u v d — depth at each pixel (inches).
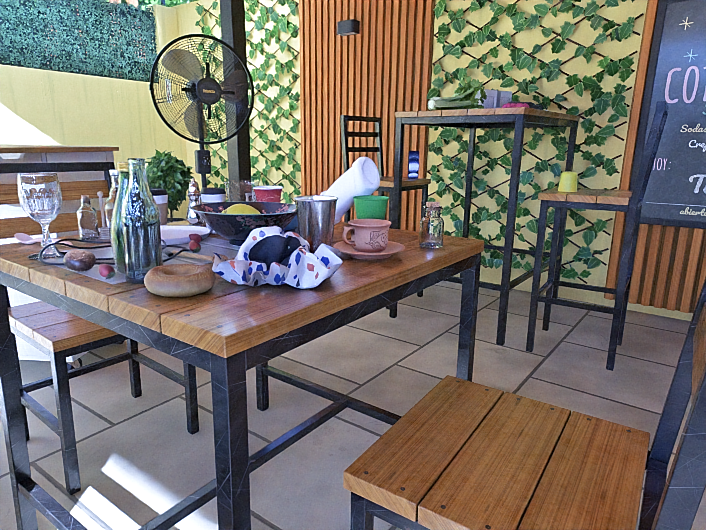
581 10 111.56
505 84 123.03
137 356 72.16
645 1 105.25
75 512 52.23
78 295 31.95
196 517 51.45
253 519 51.18
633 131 109.21
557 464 31.81
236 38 123.14
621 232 113.97
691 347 32.15
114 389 77.36
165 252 39.63
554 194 85.04
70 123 169.32
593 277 120.32
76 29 168.53
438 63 134.07
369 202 44.43
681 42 100.95
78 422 68.45
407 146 142.59
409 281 37.30
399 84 140.68
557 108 118.51
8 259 38.31
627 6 107.19
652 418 71.11
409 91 139.21
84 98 171.70
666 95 103.80
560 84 117.26
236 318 26.10
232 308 27.65
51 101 163.94
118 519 51.24
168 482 56.60
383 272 35.65
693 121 101.96
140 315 27.83
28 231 61.75
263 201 51.79
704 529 51.20
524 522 26.97
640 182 78.20
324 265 32.65
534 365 87.10
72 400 74.14
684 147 103.54
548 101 118.64
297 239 34.00
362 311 33.08
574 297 123.74
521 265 129.06
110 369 84.02
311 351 91.67
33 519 48.09
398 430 35.18
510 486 29.72
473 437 34.50
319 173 163.87
